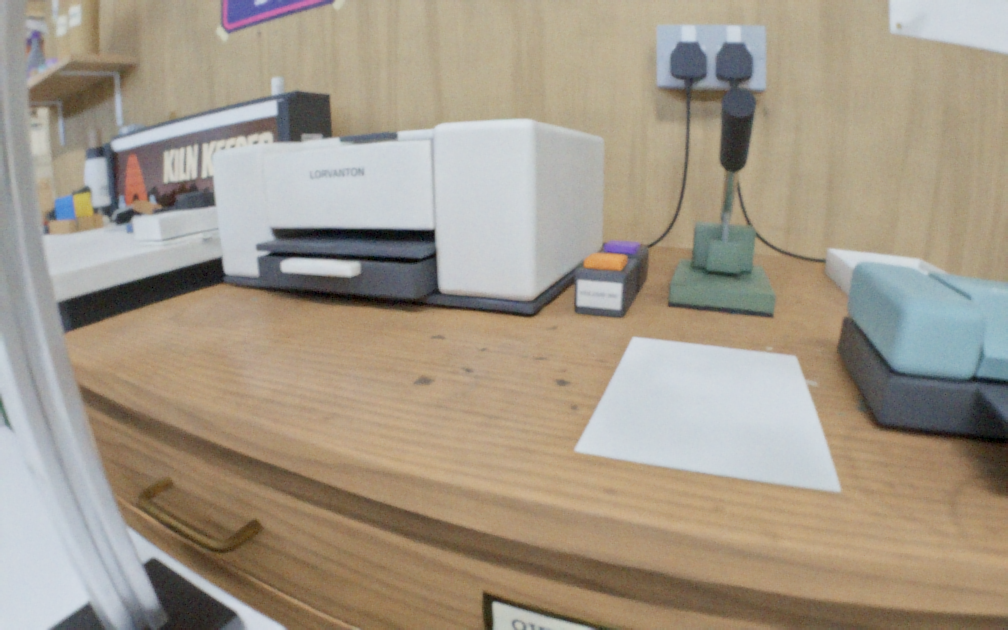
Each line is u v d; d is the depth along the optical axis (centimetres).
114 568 14.3
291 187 45.5
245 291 51.3
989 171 51.2
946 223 56.0
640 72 67.9
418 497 21.0
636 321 38.9
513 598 22.7
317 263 41.8
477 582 23.4
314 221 45.5
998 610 12.2
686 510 17.4
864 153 58.6
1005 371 17.8
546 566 21.3
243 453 25.6
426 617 25.9
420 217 40.9
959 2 46.0
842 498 17.0
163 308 45.8
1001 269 53.8
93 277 44.6
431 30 78.0
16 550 19.1
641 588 19.7
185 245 55.0
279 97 78.5
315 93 81.1
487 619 23.7
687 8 62.3
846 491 17.4
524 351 33.2
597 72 70.3
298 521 27.9
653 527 17.0
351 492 22.8
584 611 21.3
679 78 61.9
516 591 22.5
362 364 31.5
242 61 95.3
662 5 63.5
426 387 28.2
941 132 52.9
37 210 11.0
